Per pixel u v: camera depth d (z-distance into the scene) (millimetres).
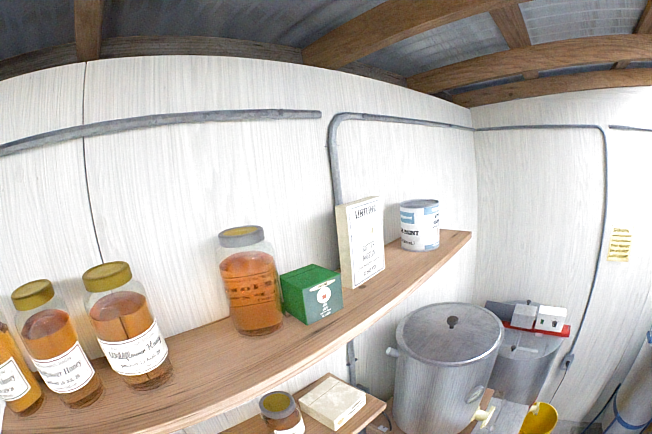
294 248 579
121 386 253
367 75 862
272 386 309
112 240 343
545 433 752
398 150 825
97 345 307
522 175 1194
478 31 612
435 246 693
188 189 428
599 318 816
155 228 392
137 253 371
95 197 323
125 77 335
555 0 339
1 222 201
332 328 415
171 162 406
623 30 289
